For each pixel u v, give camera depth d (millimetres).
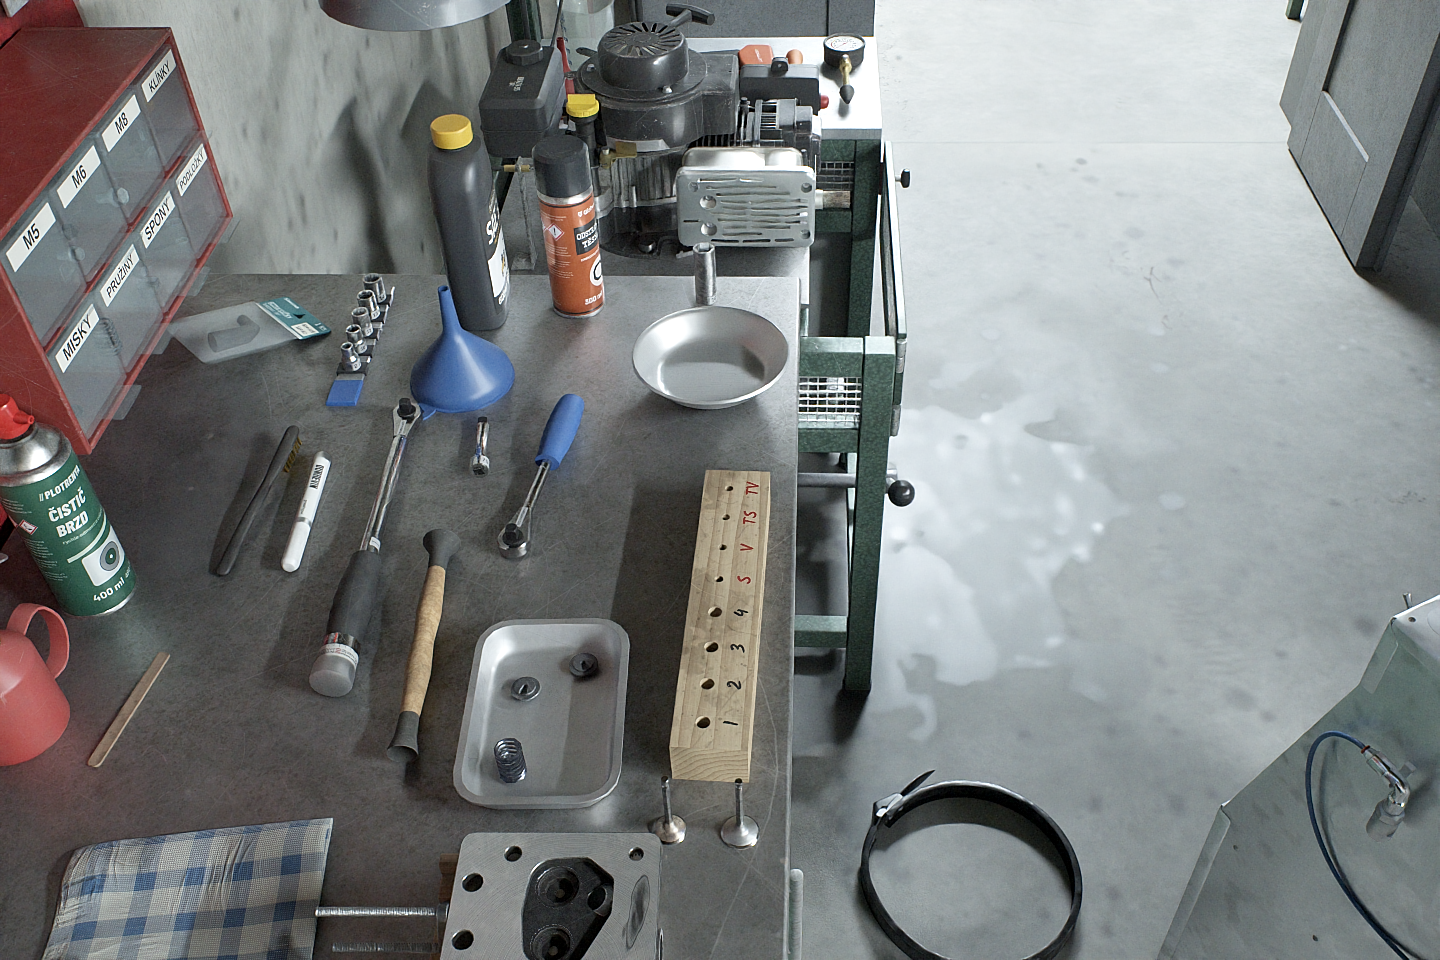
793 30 3107
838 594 2280
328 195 1976
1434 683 1115
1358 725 1218
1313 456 2499
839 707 2104
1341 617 2209
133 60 1138
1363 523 2365
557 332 1358
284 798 956
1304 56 3325
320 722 1005
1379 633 2182
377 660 1048
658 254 1768
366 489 1194
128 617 1089
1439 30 2550
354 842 928
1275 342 2757
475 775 961
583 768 966
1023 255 3020
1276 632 2190
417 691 1000
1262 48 3739
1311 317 2816
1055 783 1990
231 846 920
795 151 1686
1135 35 3824
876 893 1830
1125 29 3855
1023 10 3970
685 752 934
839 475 2191
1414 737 1157
